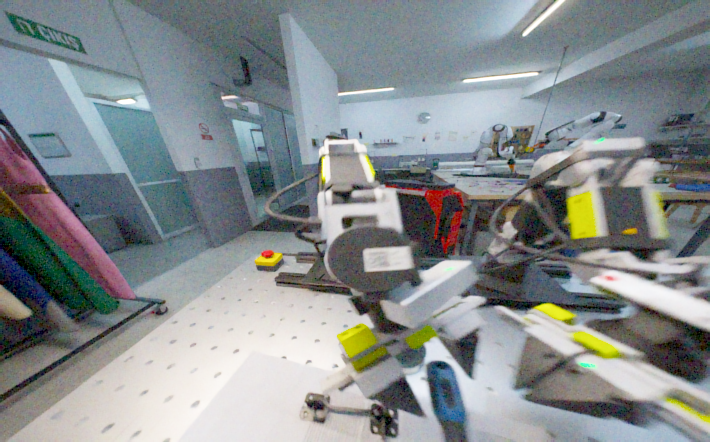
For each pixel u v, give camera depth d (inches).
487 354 16.19
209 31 85.66
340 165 13.29
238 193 119.83
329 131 128.68
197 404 14.07
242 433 12.17
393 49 107.50
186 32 85.65
